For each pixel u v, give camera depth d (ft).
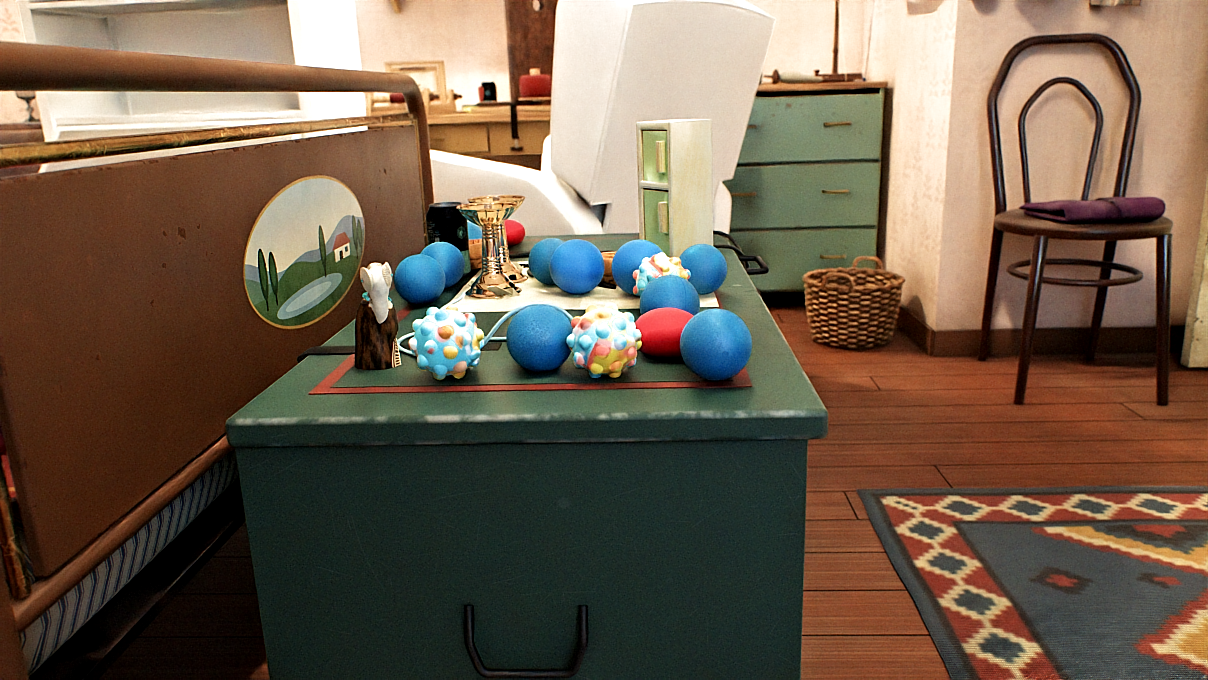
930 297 8.869
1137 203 7.012
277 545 2.557
